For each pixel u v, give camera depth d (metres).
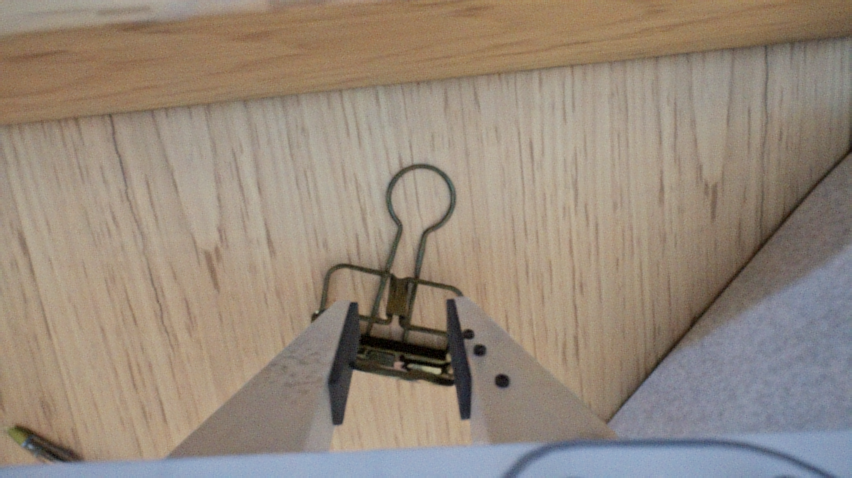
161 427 0.143
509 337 0.090
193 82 0.101
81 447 0.141
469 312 0.101
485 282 0.147
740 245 0.154
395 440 0.152
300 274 0.140
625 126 0.144
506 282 0.147
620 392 0.158
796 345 0.120
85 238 0.132
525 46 0.105
